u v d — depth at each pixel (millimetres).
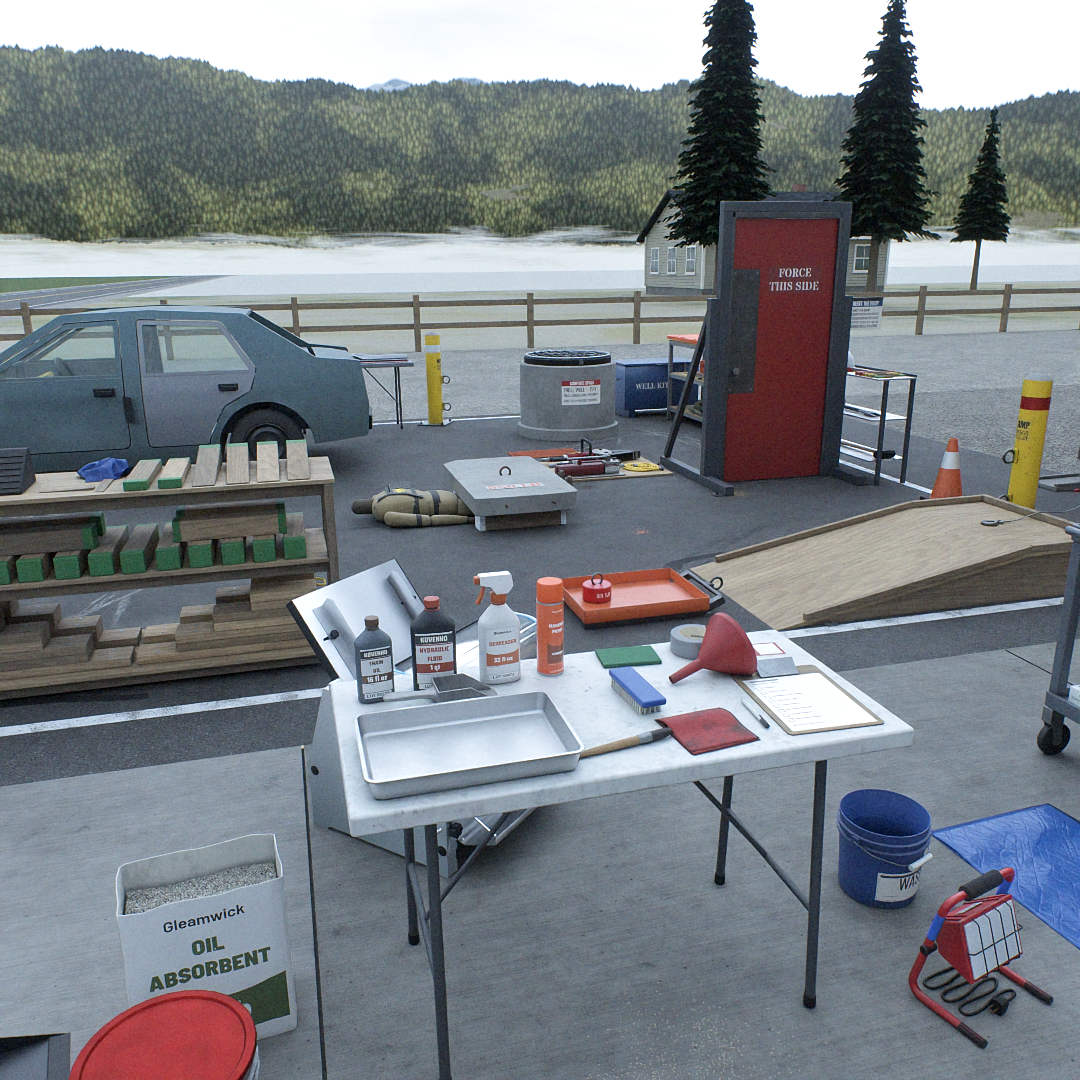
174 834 2914
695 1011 2202
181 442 7404
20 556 3824
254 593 3978
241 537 3934
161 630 4192
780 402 7427
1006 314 23056
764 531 6139
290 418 7626
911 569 4845
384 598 3087
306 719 3647
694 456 8556
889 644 4304
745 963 2351
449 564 5527
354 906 2577
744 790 3124
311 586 4058
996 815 2965
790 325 7266
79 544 3770
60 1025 2181
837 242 7163
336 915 2541
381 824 1711
